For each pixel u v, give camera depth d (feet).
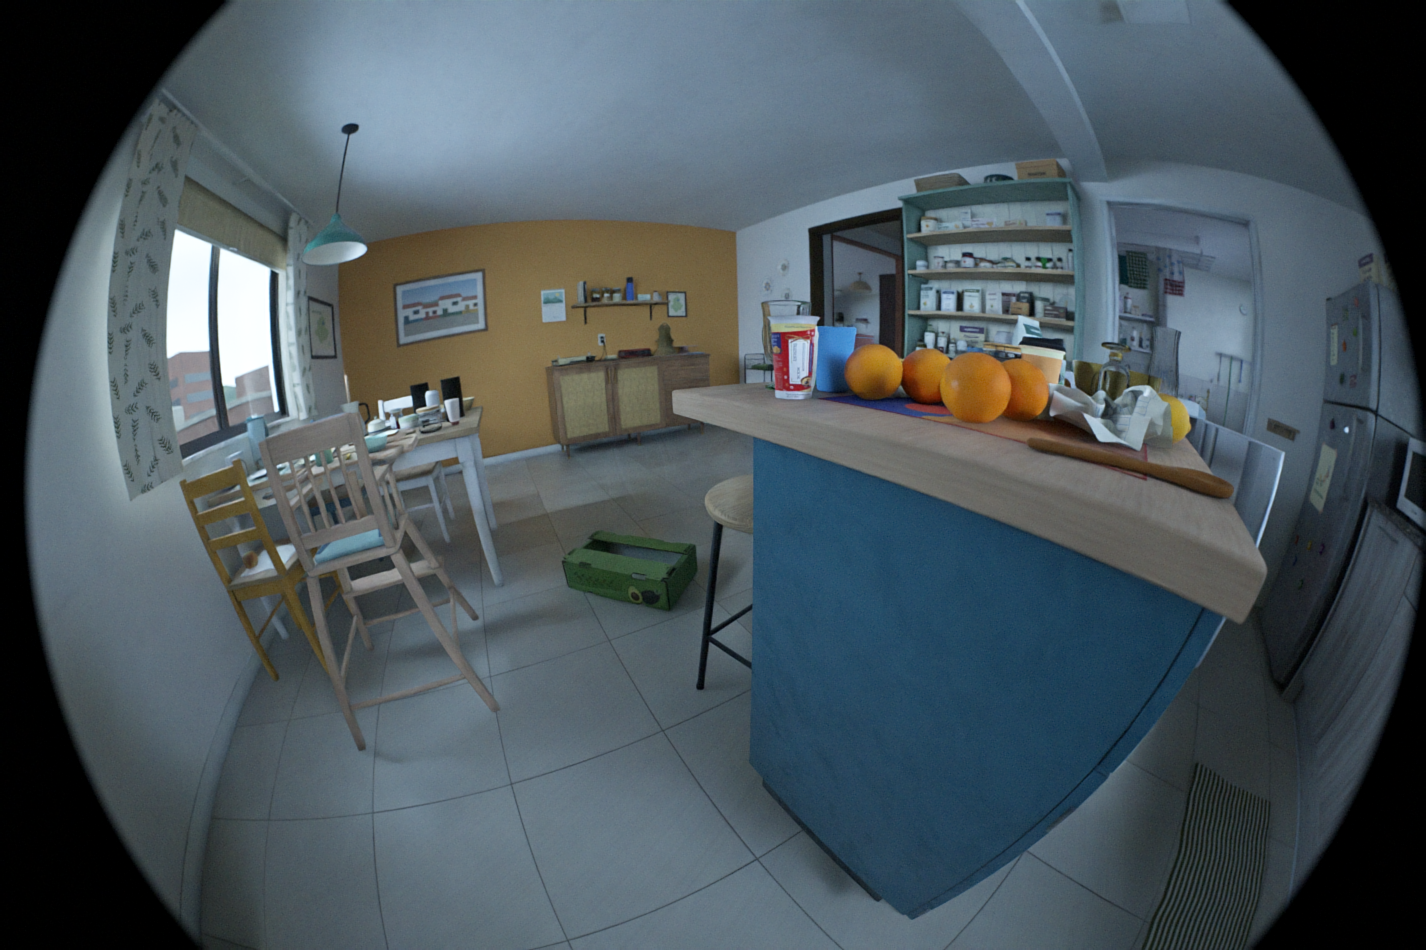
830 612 1.487
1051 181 4.078
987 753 0.912
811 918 1.531
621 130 5.503
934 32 2.236
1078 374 2.128
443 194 6.266
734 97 4.618
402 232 7.490
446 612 4.626
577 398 11.227
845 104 4.591
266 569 2.569
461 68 2.472
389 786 2.050
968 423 1.216
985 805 0.903
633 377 11.984
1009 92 2.950
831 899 1.650
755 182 8.682
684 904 1.672
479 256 9.354
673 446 12.737
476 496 4.777
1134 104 1.612
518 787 2.447
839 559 1.391
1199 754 1.368
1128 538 0.521
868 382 1.540
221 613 2.117
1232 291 4.295
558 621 4.664
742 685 3.736
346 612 4.230
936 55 2.710
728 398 1.731
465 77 2.703
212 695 1.428
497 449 11.597
